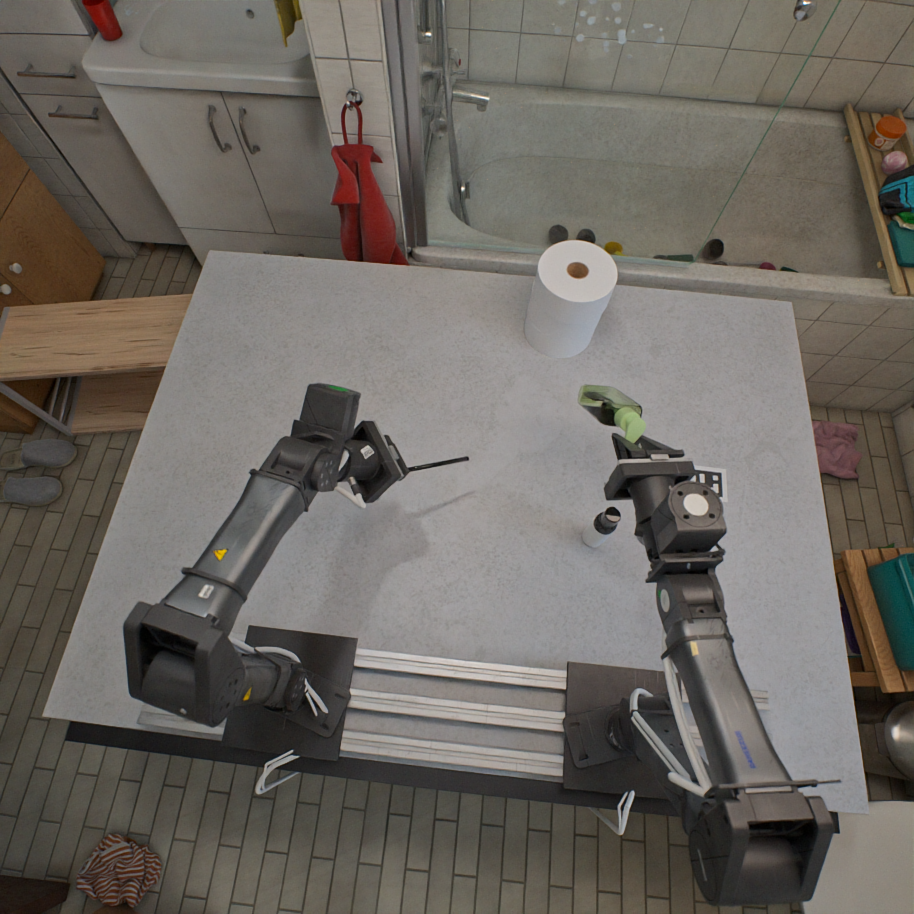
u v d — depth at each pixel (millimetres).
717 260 1998
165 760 1497
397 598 964
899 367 1683
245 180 1631
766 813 446
